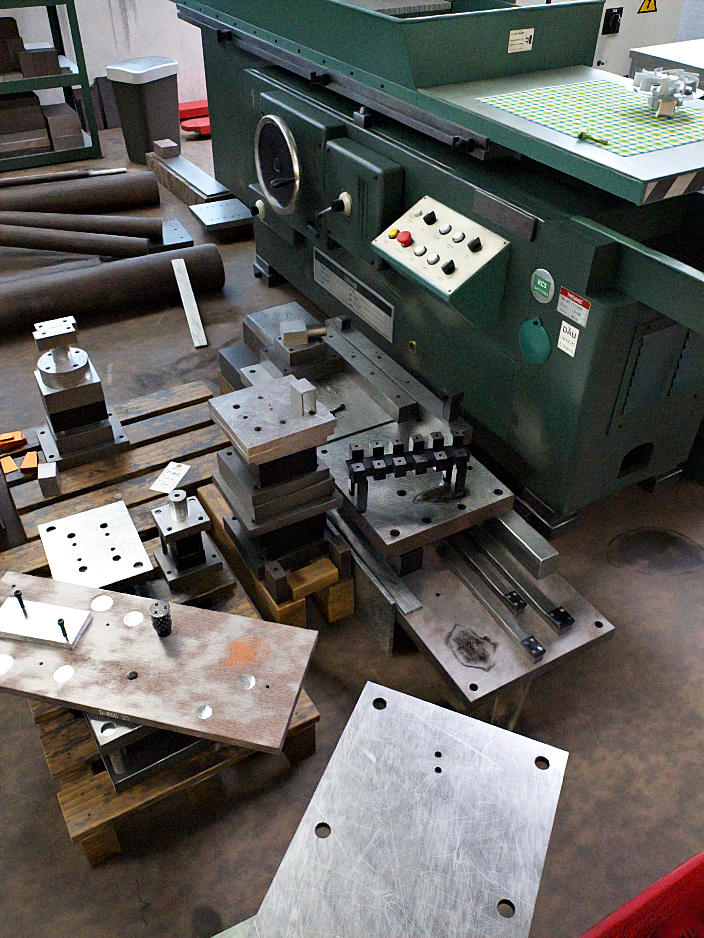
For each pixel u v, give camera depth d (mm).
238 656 1428
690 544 2107
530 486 2127
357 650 1826
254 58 3171
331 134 2351
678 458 2210
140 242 3390
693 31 4574
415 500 1813
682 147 1725
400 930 1033
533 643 1601
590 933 1204
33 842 1475
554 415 1947
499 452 2204
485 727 1267
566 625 1645
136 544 1680
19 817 1511
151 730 1364
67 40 4622
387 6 2458
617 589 1980
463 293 1896
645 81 1865
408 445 1975
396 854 1109
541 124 1844
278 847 1472
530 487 2128
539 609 1691
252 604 1931
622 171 1601
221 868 1441
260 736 1303
